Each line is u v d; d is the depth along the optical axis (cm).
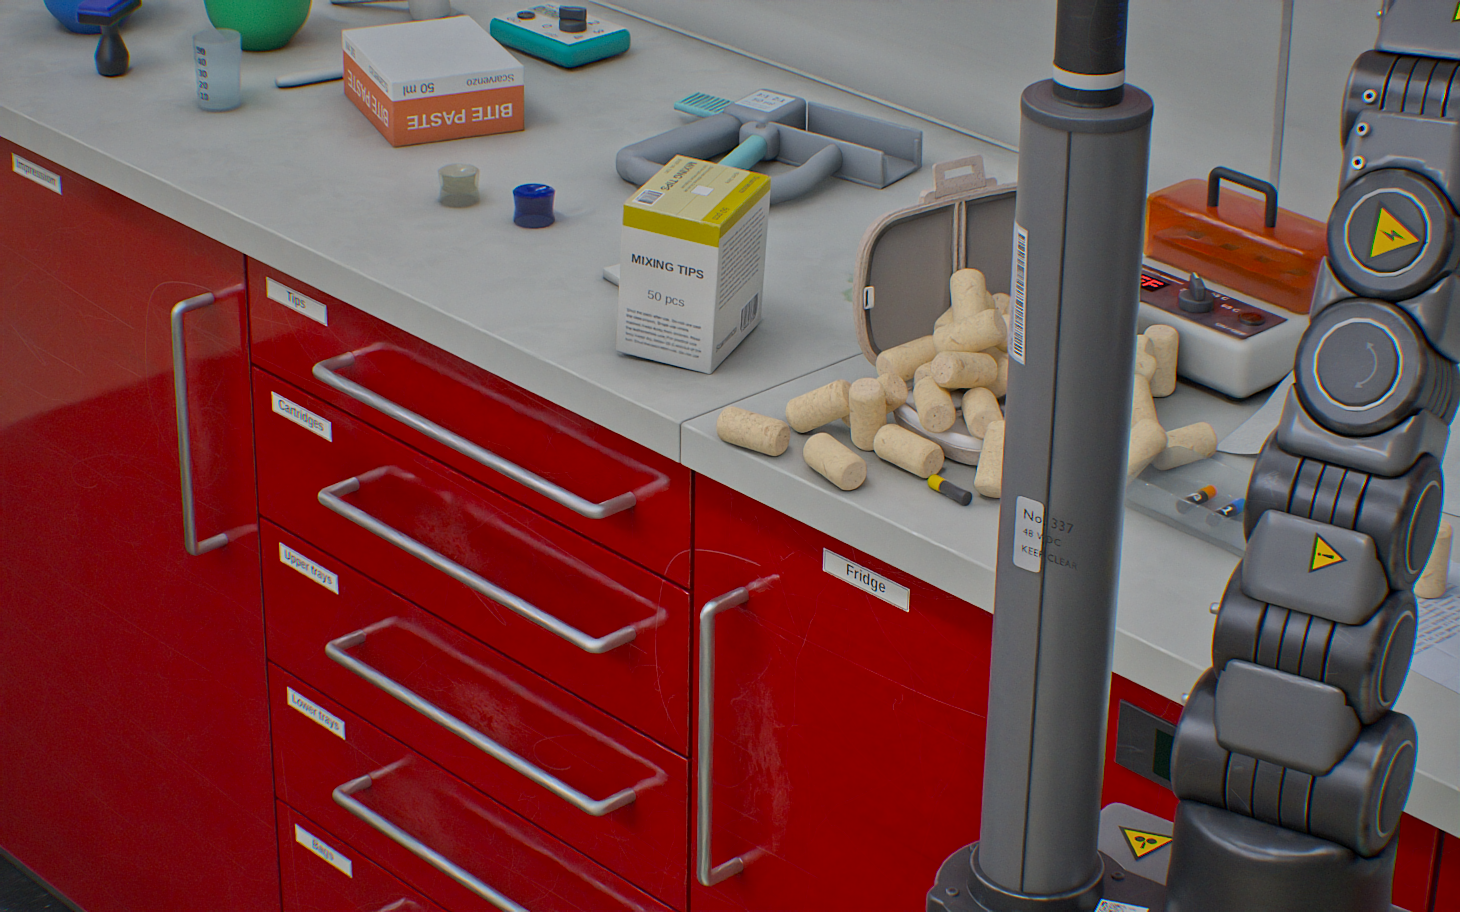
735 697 218.1
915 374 211.3
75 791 294.9
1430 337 132.0
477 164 253.9
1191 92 243.3
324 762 260.2
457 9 289.0
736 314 220.7
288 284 243.6
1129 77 247.4
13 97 267.4
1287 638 133.6
